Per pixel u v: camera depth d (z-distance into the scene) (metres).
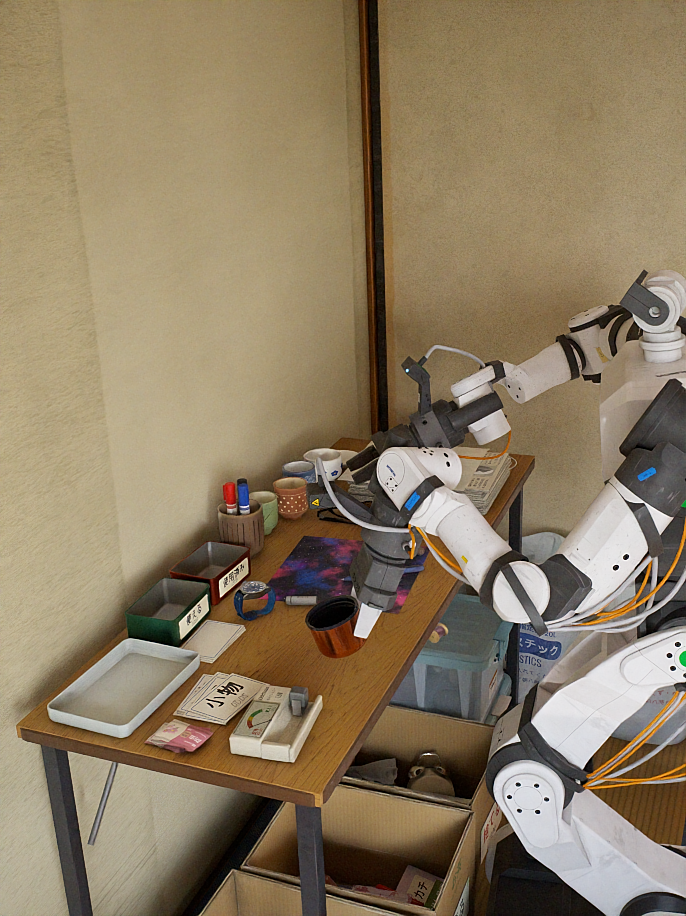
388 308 2.937
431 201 2.794
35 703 1.716
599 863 1.793
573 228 2.685
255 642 1.791
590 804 1.833
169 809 2.163
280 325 2.434
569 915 1.977
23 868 1.725
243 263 2.238
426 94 2.706
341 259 2.733
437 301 2.879
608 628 1.491
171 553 2.075
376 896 1.935
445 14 2.624
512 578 1.378
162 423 1.999
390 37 2.691
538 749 1.724
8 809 1.675
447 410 1.935
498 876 2.059
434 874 2.224
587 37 2.524
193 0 1.954
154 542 2.012
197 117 2.009
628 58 2.506
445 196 2.776
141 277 1.885
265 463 2.430
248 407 2.323
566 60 2.558
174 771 1.499
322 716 1.585
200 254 2.069
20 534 1.641
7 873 1.687
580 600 1.356
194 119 1.999
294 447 2.571
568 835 1.739
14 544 1.630
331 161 2.614
